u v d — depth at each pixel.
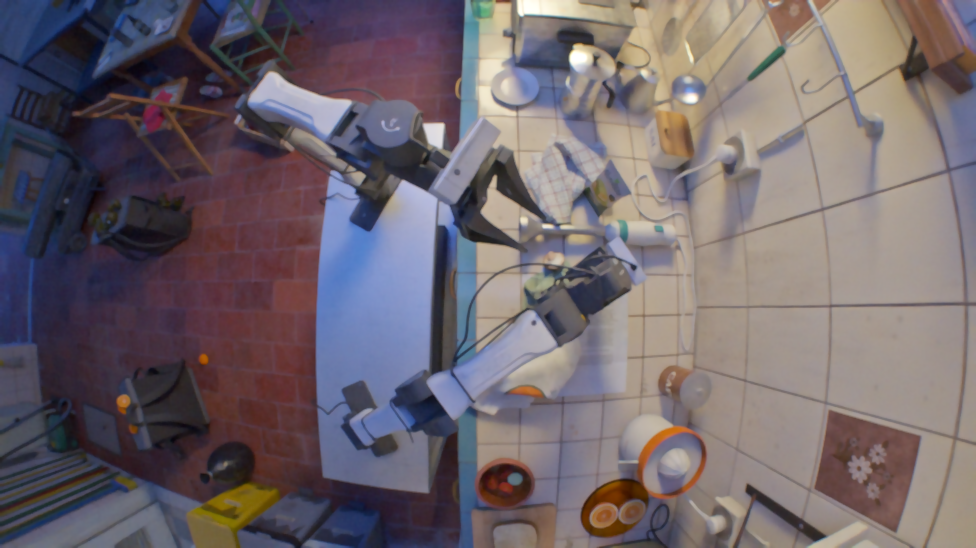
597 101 0.774
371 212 0.785
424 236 0.792
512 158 0.350
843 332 0.323
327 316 0.782
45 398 1.569
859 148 0.273
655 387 0.740
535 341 0.459
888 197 0.241
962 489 0.116
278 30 1.720
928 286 0.194
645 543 0.691
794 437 0.394
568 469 0.730
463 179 0.299
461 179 0.298
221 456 1.362
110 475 1.412
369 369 0.776
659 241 0.712
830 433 0.322
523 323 0.462
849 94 0.242
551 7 0.580
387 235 0.792
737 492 0.507
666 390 0.694
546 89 0.775
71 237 1.480
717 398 0.633
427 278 0.787
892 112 0.210
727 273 0.621
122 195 1.662
